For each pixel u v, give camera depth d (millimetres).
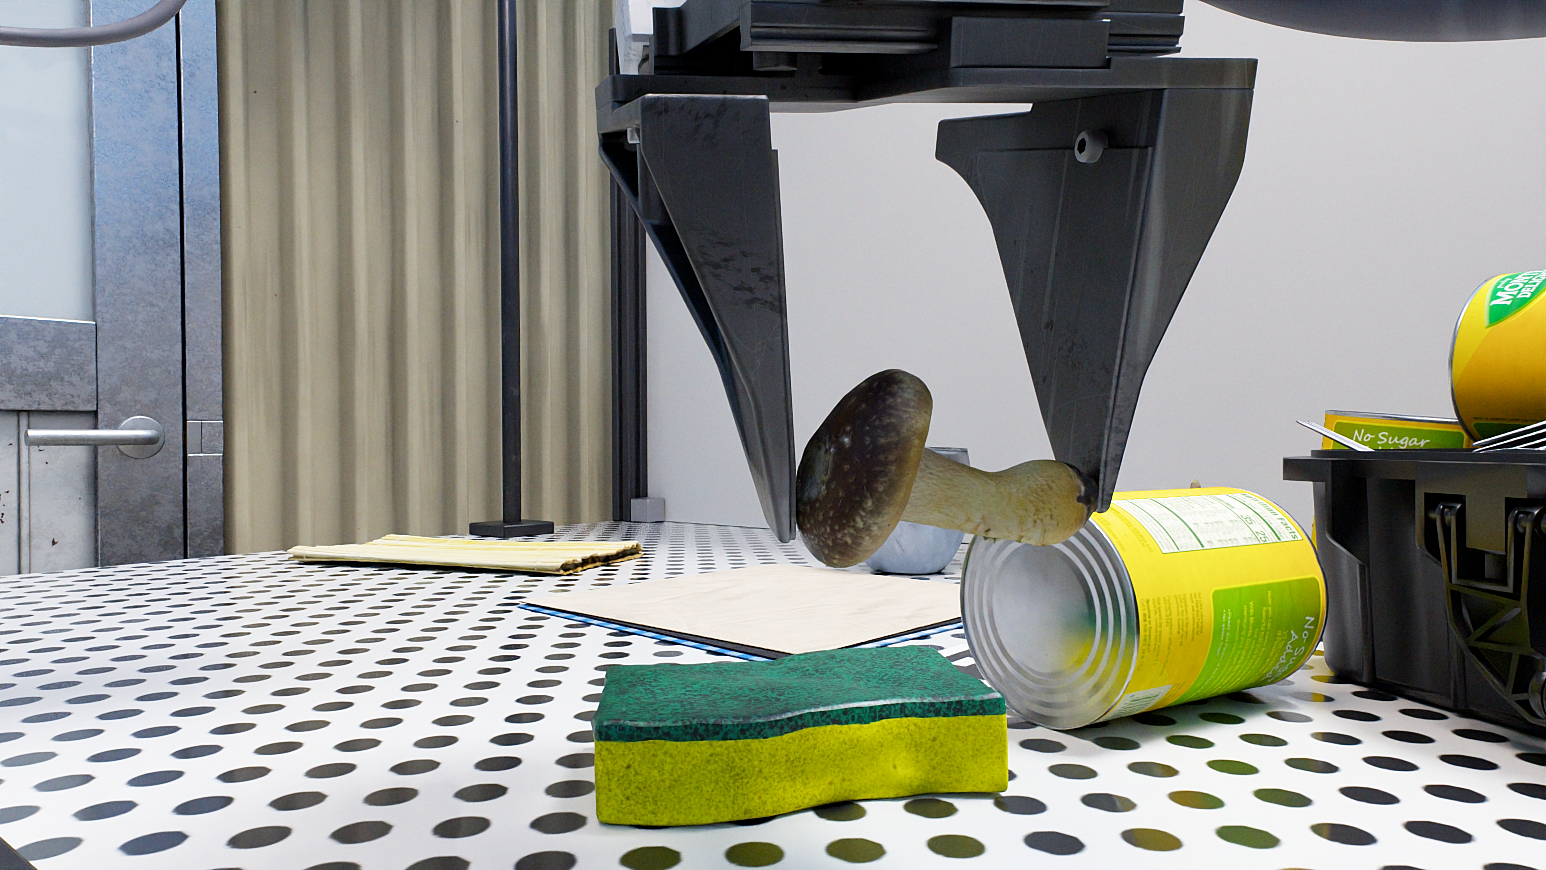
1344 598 380
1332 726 327
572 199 1629
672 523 1097
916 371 908
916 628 480
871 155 938
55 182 1106
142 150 1157
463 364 1467
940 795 263
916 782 260
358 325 1346
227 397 1229
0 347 1059
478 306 1507
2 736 326
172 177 1180
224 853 231
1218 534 329
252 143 1262
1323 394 696
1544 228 620
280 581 669
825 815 250
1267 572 331
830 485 173
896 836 237
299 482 1287
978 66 167
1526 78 625
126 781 281
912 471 169
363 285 1352
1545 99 619
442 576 686
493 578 675
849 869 219
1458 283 647
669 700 261
